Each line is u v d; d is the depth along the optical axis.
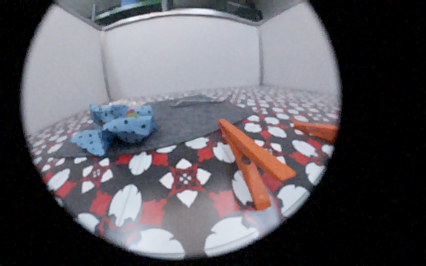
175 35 0.588
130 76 0.636
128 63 0.609
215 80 0.695
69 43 0.262
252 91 0.463
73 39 0.280
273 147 0.083
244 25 0.584
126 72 0.625
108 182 0.062
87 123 0.218
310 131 0.070
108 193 0.051
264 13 1.007
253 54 0.658
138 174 0.080
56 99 0.221
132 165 0.092
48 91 0.183
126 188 0.061
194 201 0.051
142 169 0.087
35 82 0.126
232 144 0.099
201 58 0.645
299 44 0.293
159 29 0.566
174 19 0.552
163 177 0.078
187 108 0.290
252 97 0.339
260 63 0.683
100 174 0.069
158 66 0.637
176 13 0.524
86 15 1.716
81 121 0.234
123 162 0.095
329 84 0.167
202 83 0.693
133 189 0.061
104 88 0.600
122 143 0.131
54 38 0.174
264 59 0.640
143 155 0.111
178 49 0.617
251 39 0.621
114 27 0.517
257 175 0.053
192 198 0.054
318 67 0.214
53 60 0.194
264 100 0.278
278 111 0.174
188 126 0.179
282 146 0.078
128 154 0.111
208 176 0.074
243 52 0.650
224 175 0.071
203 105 0.302
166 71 0.651
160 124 0.198
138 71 0.633
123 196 0.052
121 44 0.565
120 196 0.051
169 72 0.655
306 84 0.307
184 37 0.597
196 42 0.612
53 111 0.202
